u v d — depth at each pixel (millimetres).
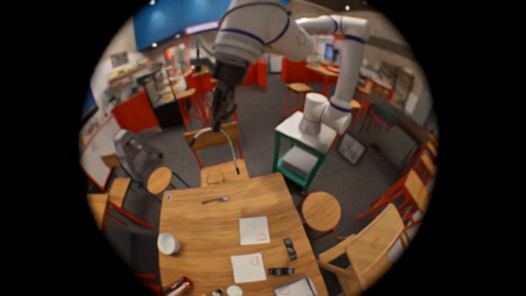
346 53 451
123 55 1692
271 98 3203
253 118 2478
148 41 2311
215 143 941
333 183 1368
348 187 1296
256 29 164
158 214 1068
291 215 501
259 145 1911
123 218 876
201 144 907
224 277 298
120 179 872
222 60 179
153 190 857
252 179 651
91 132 981
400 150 1646
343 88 574
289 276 300
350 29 346
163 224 435
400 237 256
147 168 1575
